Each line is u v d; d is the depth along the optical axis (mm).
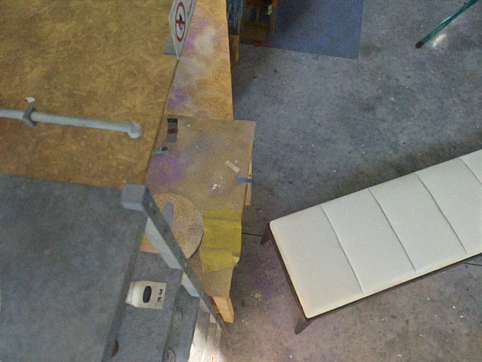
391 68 2958
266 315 2172
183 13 732
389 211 1935
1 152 656
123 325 786
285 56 3027
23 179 556
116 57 748
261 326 2146
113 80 722
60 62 744
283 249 1887
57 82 722
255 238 2372
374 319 2154
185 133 1713
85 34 776
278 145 2666
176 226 1490
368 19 3194
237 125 1728
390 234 1880
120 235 516
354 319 2156
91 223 524
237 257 1432
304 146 2660
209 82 1522
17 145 661
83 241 513
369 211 1935
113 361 756
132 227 521
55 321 469
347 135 2694
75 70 734
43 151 655
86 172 636
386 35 3111
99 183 627
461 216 1912
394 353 2076
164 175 1621
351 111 2785
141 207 521
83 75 729
